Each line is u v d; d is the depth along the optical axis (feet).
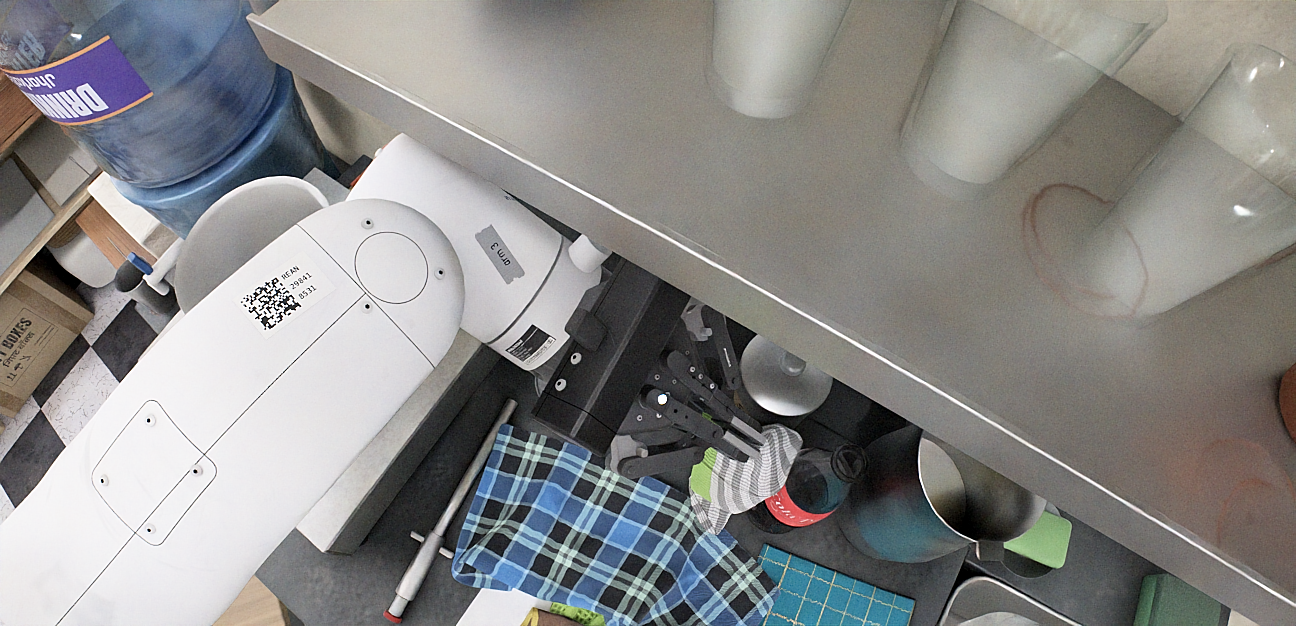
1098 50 0.763
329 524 1.464
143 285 2.528
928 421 0.571
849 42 0.749
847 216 0.618
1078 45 0.778
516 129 0.650
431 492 1.766
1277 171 0.696
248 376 0.533
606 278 1.098
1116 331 0.573
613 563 1.635
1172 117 0.748
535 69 0.695
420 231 0.715
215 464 0.503
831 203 0.625
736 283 0.572
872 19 0.776
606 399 0.834
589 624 1.586
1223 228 0.655
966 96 0.718
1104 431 0.521
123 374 4.593
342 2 0.753
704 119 0.668
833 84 0.708
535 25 0.733
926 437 1.726
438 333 0.704
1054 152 0.686
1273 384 0.552
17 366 4.165
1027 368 0.549
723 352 1.290
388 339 0.645
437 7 0.747
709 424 1.266
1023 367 0.549
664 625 1.614
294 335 0.574
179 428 0.492
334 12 0.743
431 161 0.920
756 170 0.639
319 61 0.700
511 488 1.782
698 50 0.722
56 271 4.905
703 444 1.276
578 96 0.676
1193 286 0.608
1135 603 1.659
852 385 0.602
